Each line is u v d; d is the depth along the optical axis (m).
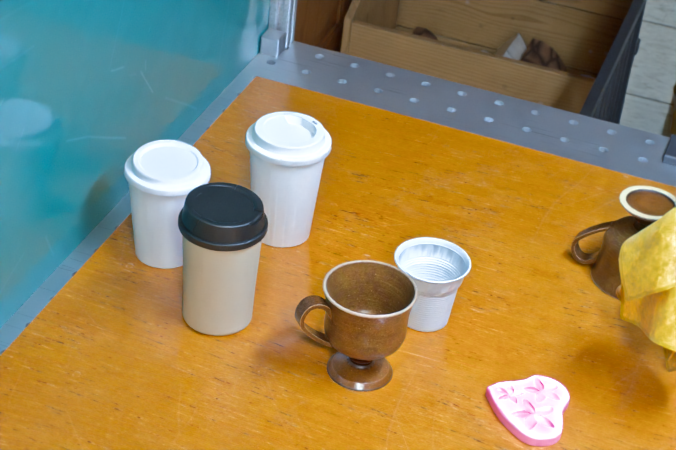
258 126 1.742
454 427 1.564
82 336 1.628
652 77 2.927
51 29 1.553
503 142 2.036
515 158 2.006
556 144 2.046
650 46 2.897
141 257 1.740
